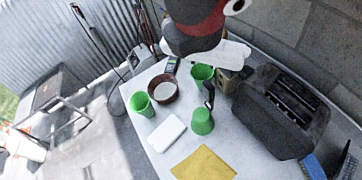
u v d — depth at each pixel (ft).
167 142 1.252
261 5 1.412
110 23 5.354
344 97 0.741
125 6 5.288
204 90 1.270
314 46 0.989
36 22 3.511
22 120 2.925
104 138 4.169
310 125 0.605
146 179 2.988
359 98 0.563
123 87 2.060
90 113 5.088
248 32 1.849
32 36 3.605
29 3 3.048
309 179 0.583
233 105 1.286
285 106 0.879
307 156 0.700
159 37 7.170
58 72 4.418
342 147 0.584
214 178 0.942
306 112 0.678
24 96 3.858
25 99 3.693
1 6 2.373
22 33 3.297
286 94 0.839
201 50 0.739
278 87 0.903
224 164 1.021
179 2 0.448
